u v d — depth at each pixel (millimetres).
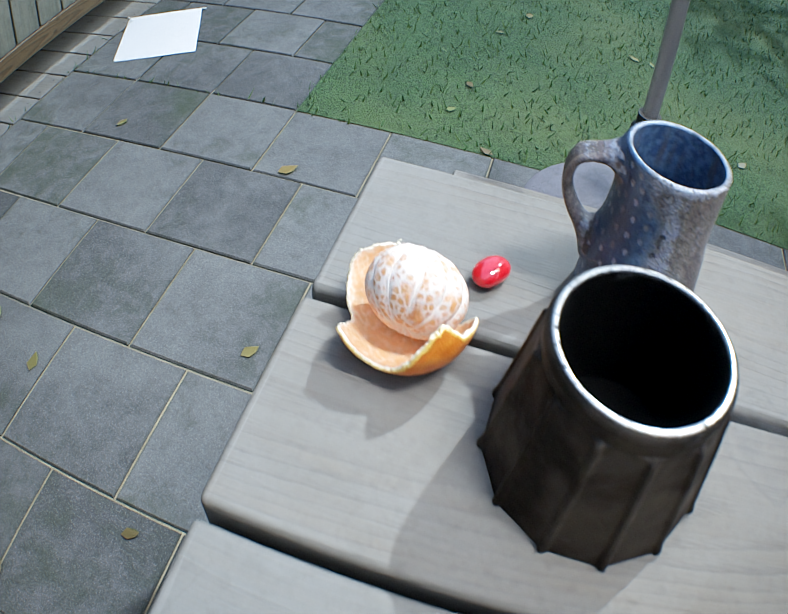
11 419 1164
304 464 327
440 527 308
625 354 336
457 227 452
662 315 311
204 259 1479
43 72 2068
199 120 1853
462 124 1888
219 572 286
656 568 294
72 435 1153
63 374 1243
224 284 1431
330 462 329
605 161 347
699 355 297
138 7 2414
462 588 288
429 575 292
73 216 1558
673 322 308
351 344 350
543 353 279
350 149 1786
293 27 2281
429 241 441
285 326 1366
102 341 1307
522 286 418
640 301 314
